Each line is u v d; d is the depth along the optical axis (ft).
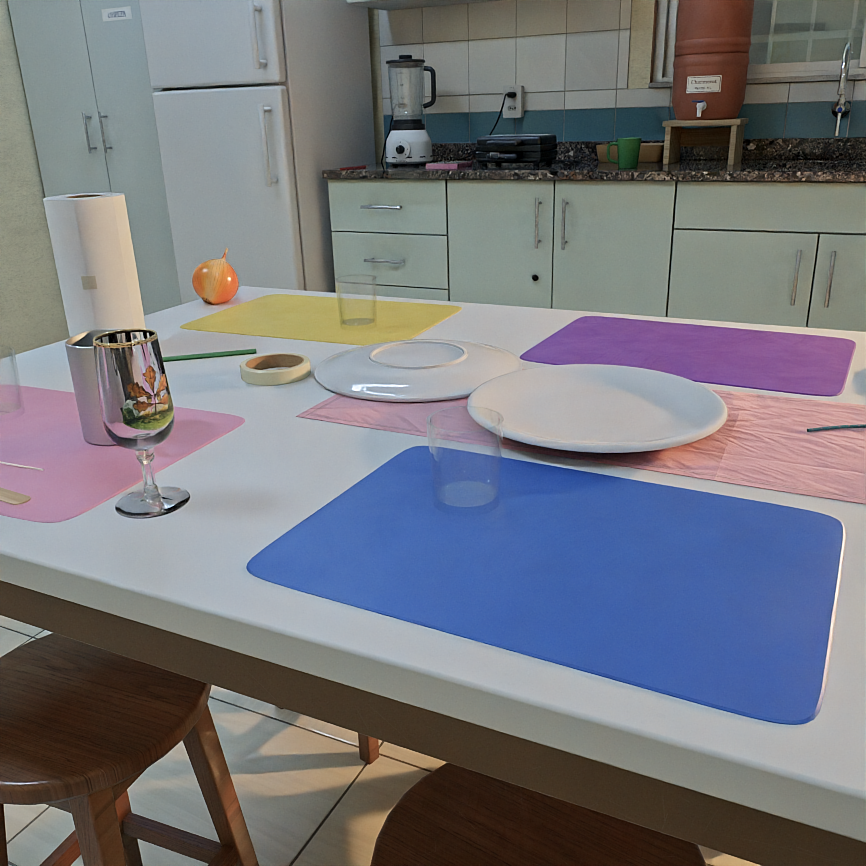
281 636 1.786
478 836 2.506
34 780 2.773
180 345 4.049
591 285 9.315
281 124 9.720
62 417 3.096
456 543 2.106
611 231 9.015
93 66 11.514
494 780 2.713
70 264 3.658
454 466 2.562
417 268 10.196
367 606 1.849
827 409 2.942
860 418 2.849
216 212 10.550
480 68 10.773
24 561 2.115
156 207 11.873
